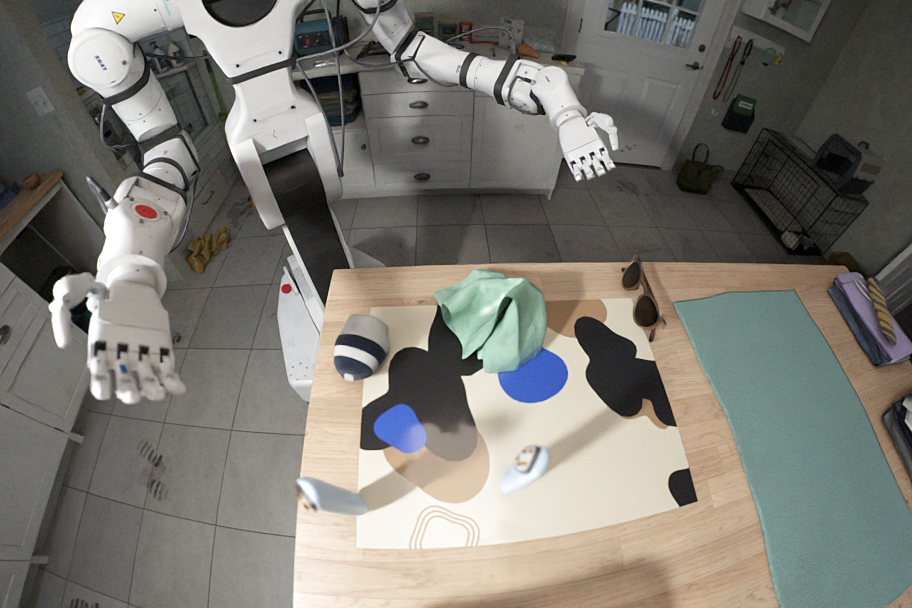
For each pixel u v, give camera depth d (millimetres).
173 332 1481
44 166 925
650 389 449
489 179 2019
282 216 744
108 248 252
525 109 662
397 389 447
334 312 520
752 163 2466
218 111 1916
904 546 241
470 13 1636
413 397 441
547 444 405
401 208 2079
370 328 432
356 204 2105
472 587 303
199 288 1666
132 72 326
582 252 1889
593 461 390
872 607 206
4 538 563
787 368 460
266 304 1613
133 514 927
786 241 2049
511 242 1916
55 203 1056
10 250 996
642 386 453
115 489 969
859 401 406
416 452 397
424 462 389
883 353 440
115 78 305
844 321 531
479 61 637
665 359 481
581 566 314
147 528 907
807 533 293
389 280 562
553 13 1633
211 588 826
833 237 1928
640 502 355
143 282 267
